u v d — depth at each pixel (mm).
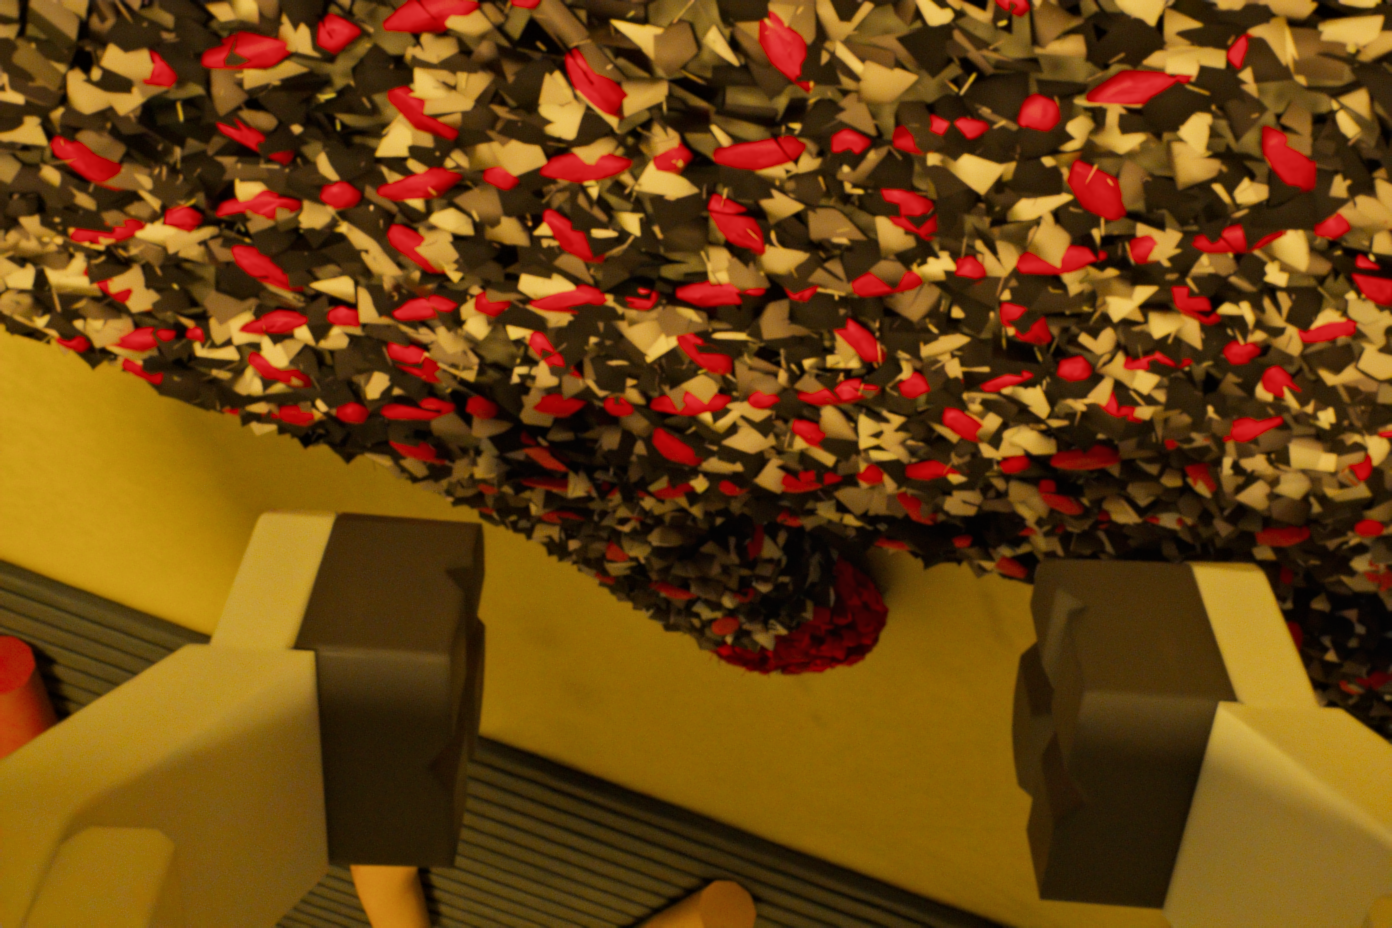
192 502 269
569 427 175
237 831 110
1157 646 117
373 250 151
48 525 287
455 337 164
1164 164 136
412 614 115
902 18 130
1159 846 120
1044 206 137
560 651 280
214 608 297
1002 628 242
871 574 239
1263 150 132
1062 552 189
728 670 271
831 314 150
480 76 133
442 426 176
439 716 115
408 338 164
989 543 190
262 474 256
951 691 260
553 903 366
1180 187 135
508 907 373
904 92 132
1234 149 134
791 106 133
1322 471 172
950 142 131
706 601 220
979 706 262
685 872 335
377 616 115
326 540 121
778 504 183
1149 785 117
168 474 263
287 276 155
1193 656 117
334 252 151
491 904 377
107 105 136
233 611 114
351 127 140
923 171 136
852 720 275
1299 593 199
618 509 205
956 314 151
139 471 265
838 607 229
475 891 370
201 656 110
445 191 144
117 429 256
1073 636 118
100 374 244
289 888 117
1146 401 161
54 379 249
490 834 343
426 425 175
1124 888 122
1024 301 147
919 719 269
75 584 303
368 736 115
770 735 286
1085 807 118
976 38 130
